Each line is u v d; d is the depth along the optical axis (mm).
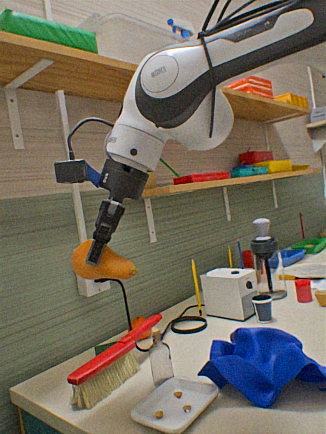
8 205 781
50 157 869
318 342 722
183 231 1224
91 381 627
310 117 2298
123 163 552
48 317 826
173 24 1144
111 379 663
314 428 473
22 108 827
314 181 2239
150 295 1077
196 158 1321
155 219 1125
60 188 881
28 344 785
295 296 1032
